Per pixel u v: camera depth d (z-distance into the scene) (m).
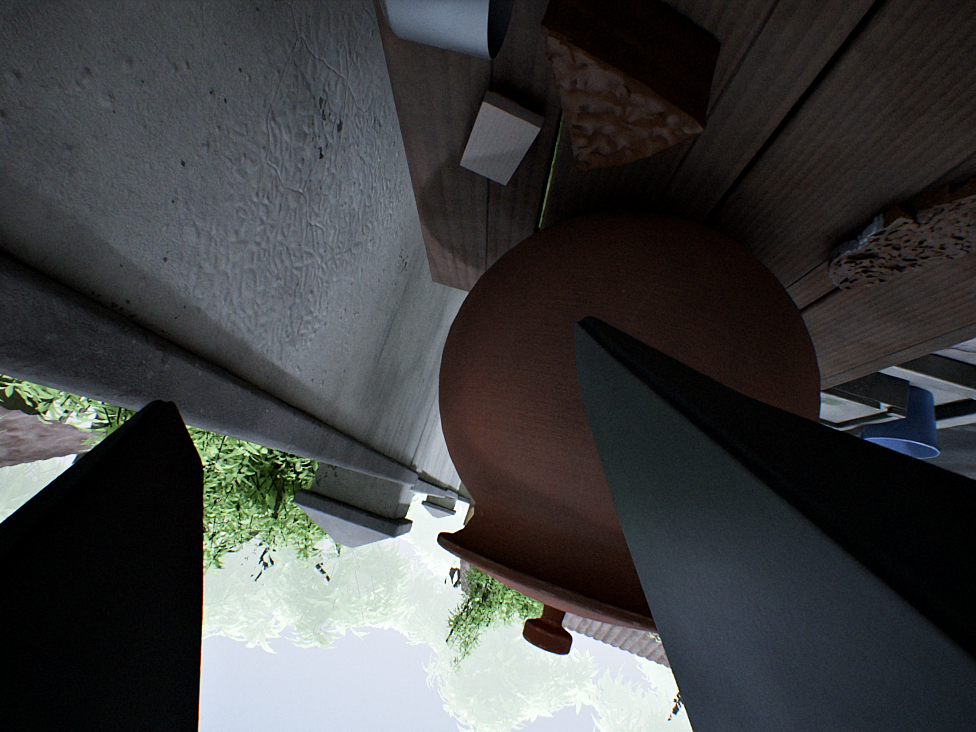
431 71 0.375
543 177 0.449
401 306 0.971
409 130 0.446
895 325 0.487
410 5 0.254
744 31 0.276
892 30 0.251
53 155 0.251
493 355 0.365
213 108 0.347
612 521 0.337
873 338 0.521
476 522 0.417
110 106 0.273
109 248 0.300
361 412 0.922
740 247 0.384
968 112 0.277
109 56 0.264
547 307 0.347
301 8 0.406
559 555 0.355
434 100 0.402
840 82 0.285
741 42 0.282
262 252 0.458
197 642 0.063
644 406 0.052
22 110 0.231
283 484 4.005
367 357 0.859
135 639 0.052
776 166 0.355
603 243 0.360
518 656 14.935
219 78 0.343
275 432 0.552
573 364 0.327
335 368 0.726
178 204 0.342
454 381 0.404
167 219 0.337
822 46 0.270
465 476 0.419
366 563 13.510
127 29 0.269
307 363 0.627
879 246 0.374
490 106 0.355
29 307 0.243
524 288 0.368
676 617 0.056
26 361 0.251
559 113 0.377
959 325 0.455
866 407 1.936
